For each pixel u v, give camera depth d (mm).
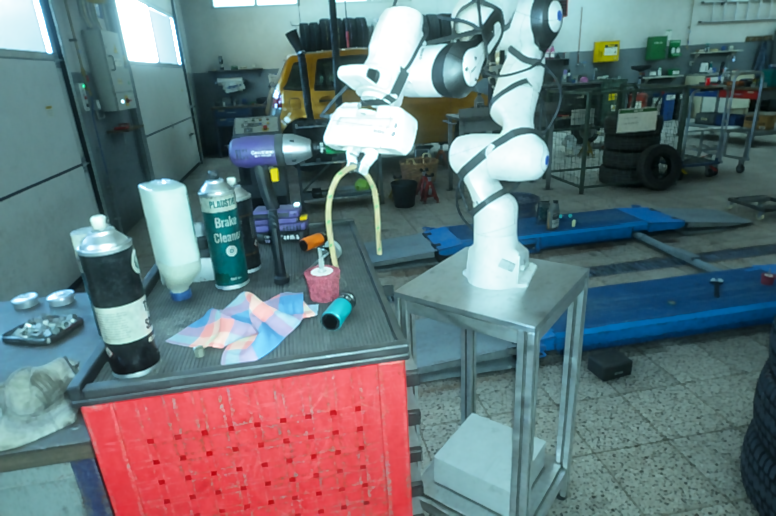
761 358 2393
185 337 823
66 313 1252
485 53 987
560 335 2457
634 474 1776
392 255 3766
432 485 1588
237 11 9127
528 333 1132
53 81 3696
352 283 999
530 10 1158
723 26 10831
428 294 1311
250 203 1050
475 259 1337
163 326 869
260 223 1240
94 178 4182
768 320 2680
